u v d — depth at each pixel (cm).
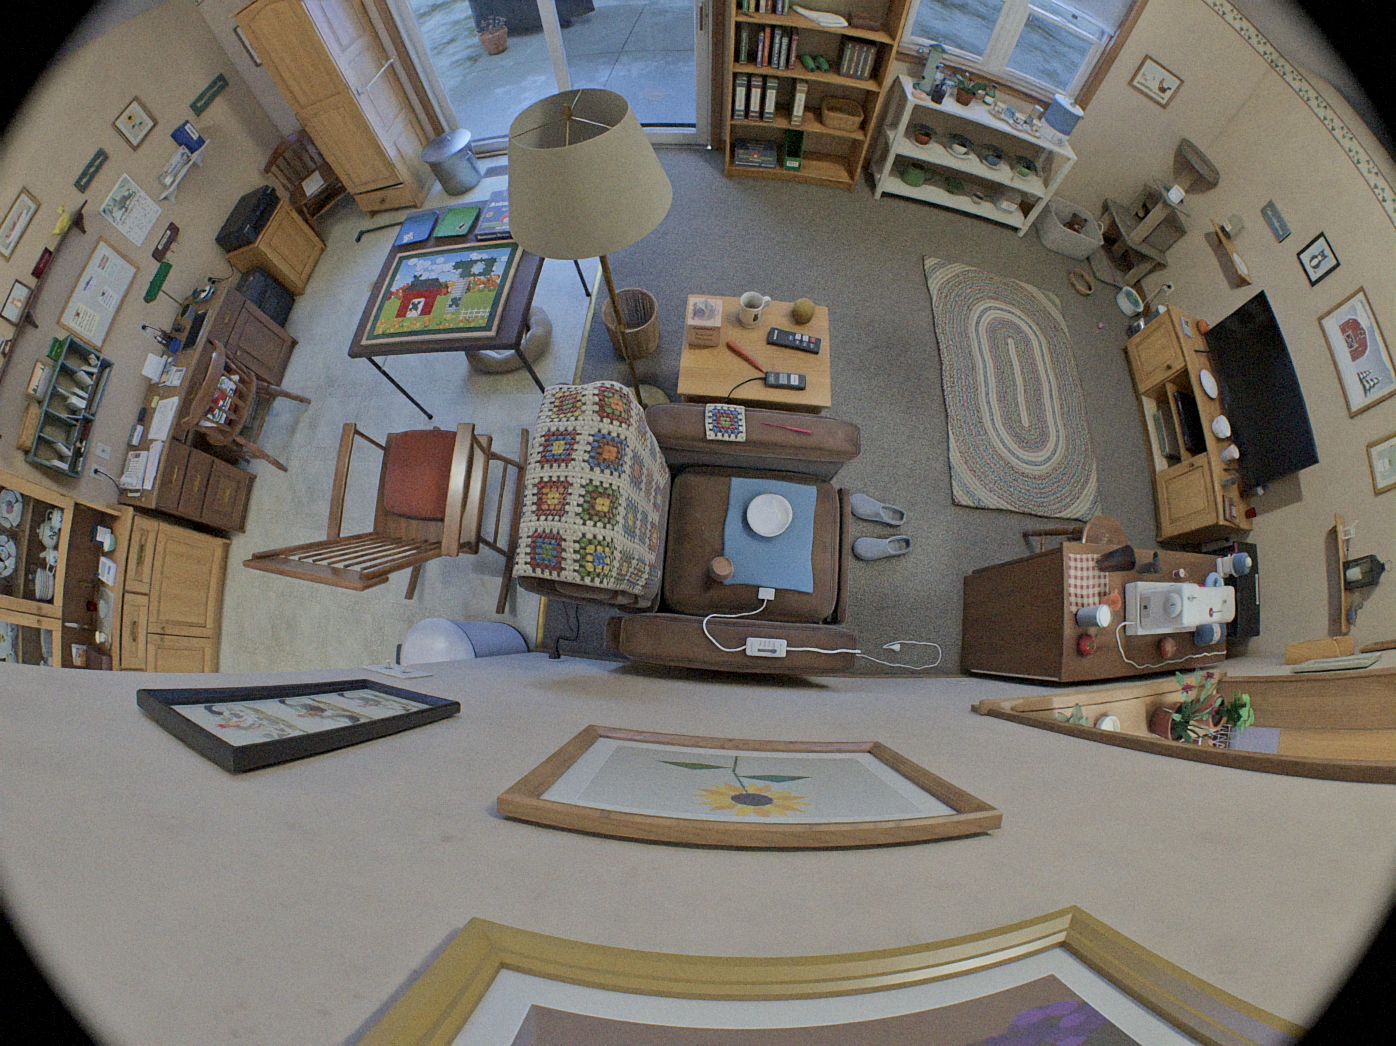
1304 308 98.6
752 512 164.1
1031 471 218.3
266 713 36.5
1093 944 11.8
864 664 202.1
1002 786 43.6
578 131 94.8
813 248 246.4
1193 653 126.0
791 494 167.2
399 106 198.4
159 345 159.5
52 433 89.4
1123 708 89.8
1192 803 25.0
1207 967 6.7
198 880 10.8
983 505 214.2
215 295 166.5
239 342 189.3
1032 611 151.6
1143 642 128.2
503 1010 11.2
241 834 16.8
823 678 187.1
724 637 142.8
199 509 176.7
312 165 235.8
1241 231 130.5
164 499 150.6
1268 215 102.5
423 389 231.2
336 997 9.1
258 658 201.6
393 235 257.4
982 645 184.2
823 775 49.5
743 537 163.8
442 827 28.3
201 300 163.4
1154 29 79.6
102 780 11.6
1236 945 6.5
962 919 19.6
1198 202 159.3
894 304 238.7
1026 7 115.7
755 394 164.9
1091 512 213.0
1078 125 173.8
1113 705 90.2
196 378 162.5
